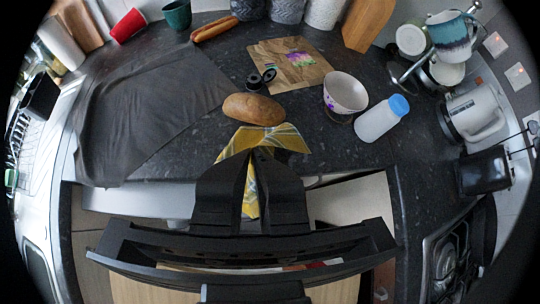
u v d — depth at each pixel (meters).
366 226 0.070
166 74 0.264
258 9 0.324
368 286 0.351
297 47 0.338
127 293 0.132
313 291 0.189
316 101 0.295
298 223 0.067
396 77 0.364
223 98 0.264
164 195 0.260
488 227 0.239
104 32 0.243
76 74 0.225
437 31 0.162
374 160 0.279
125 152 0.207
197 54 0.290
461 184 0.294
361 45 0.362
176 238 0.052
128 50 0.275
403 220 0.259
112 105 0.224
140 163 0.208
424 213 0.266
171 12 0.239
